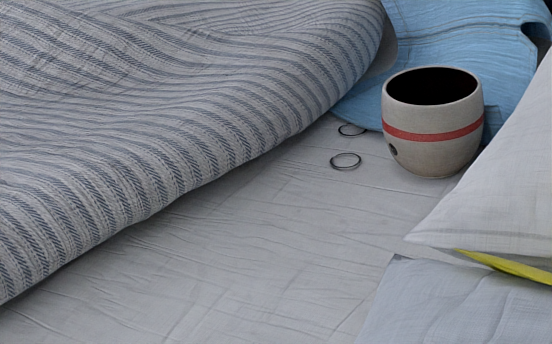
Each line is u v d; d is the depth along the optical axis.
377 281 0.634
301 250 0.680
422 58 0.931
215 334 0.603
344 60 0.858
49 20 0.829
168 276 0.671
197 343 0.597
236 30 0.940
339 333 0.588
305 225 0.711
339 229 0.700
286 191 0.762
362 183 0.759
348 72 0.866
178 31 0.848
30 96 0.827
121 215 0.678
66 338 0.618
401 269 0.496
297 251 0.680
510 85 0.807
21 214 0.643
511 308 0.390
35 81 0.823
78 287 0.672
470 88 0.749
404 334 0.396
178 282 0.662
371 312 0.475
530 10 0.788
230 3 1.014
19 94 0.827
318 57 0.834
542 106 0.595
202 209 0.753
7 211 0.645
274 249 0.686
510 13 0.803
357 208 0.724
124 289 0.662
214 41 0.846
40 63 0.821
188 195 0.777
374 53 0.923
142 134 0.734
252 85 0.793
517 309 0.388
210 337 0.601
